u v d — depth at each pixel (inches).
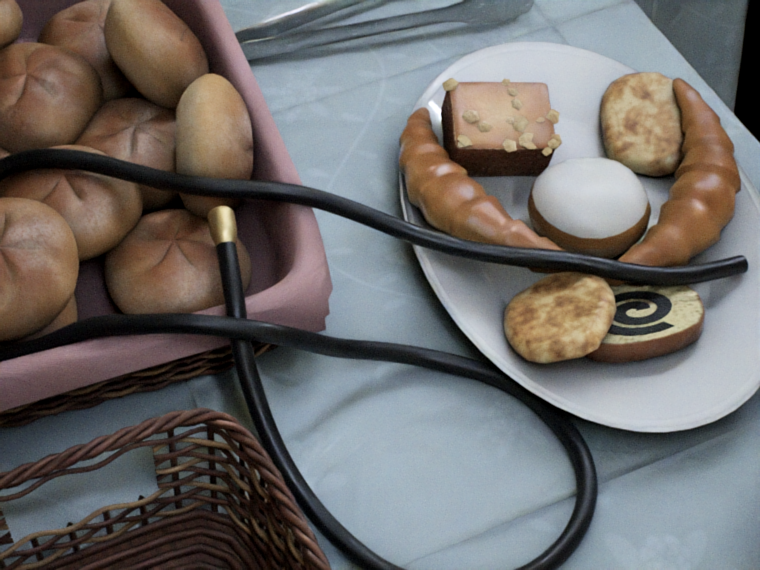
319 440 41.75
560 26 51.84
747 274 44.45
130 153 45.10
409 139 45.90
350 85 50.01
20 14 47.01
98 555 39.36
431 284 43.69
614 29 51.78
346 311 44.42
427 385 42.89
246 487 38.72
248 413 42.25
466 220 43.60
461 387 42.86
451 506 40.56
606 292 42.41
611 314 41.95
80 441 41.63
